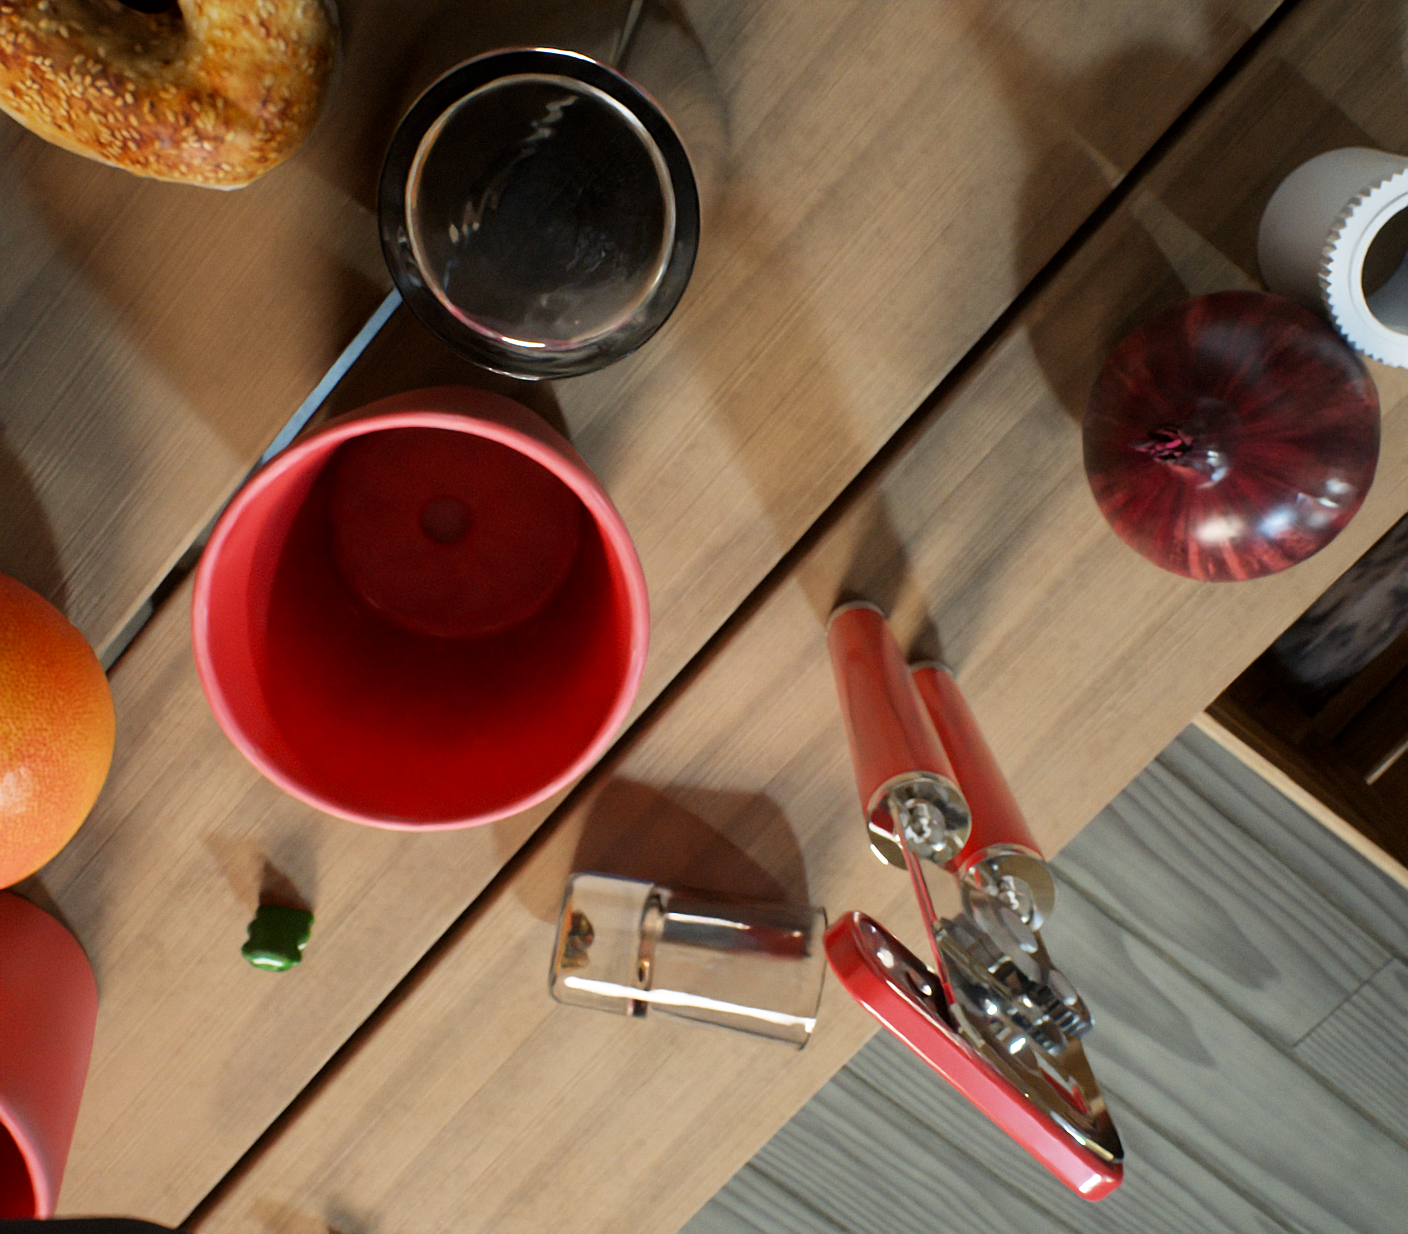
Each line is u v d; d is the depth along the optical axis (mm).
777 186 462
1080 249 475
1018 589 508
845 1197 1650
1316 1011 1604
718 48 448
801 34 448
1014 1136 357
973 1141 1635
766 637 509
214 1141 561
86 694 442
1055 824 538
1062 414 490
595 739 412
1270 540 431
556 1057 558
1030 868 398
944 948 334
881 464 496
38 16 406
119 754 510
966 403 487
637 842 531
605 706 414
